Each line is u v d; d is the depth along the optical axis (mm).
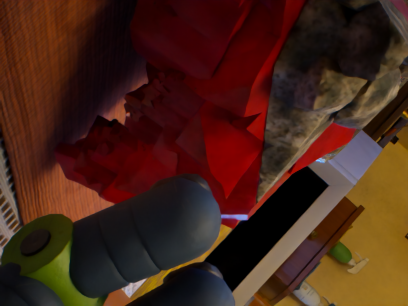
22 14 142
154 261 130
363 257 3547
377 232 3583
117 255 128
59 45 169
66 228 130
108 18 181
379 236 3581
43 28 155
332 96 171
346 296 3497
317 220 1765
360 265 3392
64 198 275
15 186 222
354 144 1959
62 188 263
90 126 237
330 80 170
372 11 162
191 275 137
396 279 3560
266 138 189
